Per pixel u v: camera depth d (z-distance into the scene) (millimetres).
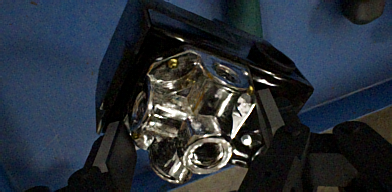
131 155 182
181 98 165
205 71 158
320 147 134
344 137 127
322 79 383
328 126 372
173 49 168
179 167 175
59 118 305
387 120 1873
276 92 195
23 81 281
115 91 174
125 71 170
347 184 134
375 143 121
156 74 167
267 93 171
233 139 206
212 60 168
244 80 167
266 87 192
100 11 275
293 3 327
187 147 154
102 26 281
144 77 168
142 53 167
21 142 304
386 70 408
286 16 331
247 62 183
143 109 171
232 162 216
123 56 166
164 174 177
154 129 160
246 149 213
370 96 399
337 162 131
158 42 166
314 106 397
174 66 165
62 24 270
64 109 303
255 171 114
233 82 169
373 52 388
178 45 168
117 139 167
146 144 188
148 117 155
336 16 350
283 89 195
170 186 340
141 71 172
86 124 316
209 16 306
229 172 1671
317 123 378
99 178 140
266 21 327
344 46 371
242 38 213
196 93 162
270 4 320
